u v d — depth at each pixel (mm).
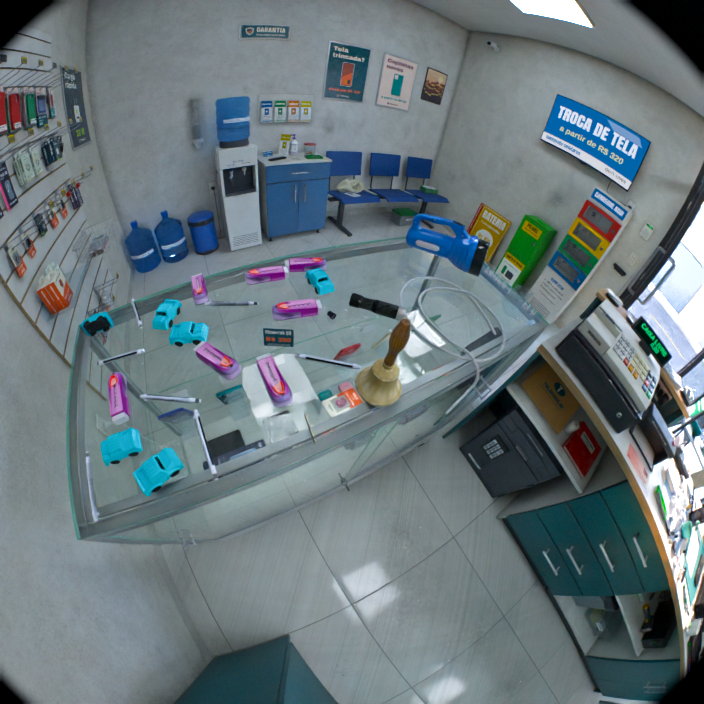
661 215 879
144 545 783
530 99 1326
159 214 1873
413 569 1003
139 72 785
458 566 1012
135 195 1601
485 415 1543
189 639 605
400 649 753
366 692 598
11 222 355
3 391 344
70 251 819
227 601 822
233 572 911
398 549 1060
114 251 1505
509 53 1097
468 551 1059
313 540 1055
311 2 782
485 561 1024
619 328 553
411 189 2777
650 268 1127
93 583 388
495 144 1966
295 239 2467
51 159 480
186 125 1381
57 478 478
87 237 1005
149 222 1870
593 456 761
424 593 931
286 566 967
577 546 674
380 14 989
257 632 755
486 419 1527
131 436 318
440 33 1218
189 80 1068
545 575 840
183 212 1996
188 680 395
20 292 450
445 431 1454
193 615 742
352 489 1217
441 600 907
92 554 463
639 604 370
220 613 780
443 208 3026
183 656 490
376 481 1252
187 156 1607
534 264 2190
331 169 2266
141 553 728
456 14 896
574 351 616
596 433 847
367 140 2230
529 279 2391
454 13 888
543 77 1045
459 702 516
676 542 272
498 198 2295
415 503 1200
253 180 1864
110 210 1445
